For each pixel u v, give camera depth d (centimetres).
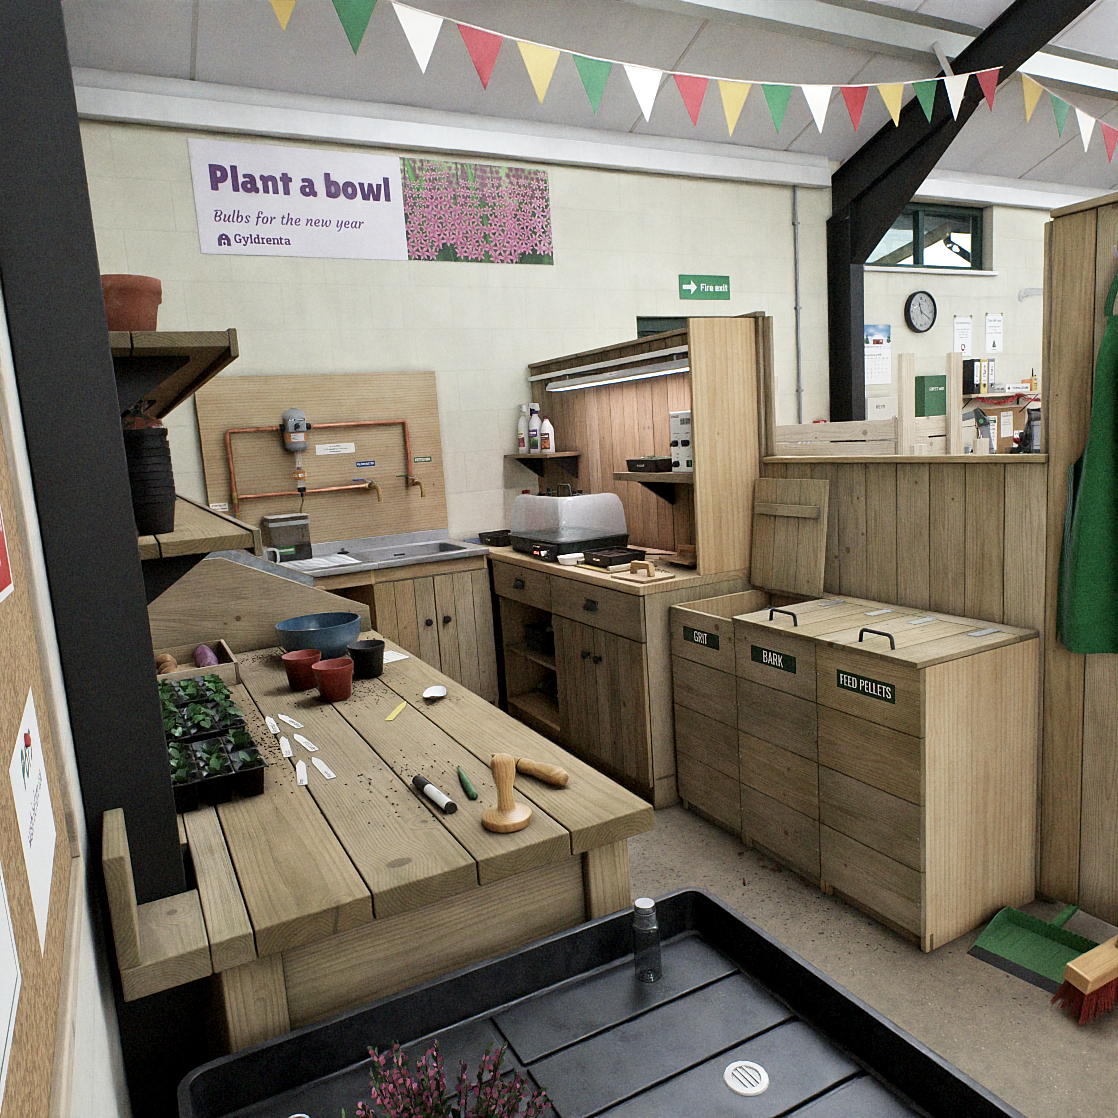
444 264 459.4
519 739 154.0
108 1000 99.3
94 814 103.7
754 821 279.0
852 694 233.4
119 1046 105.3
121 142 384.1
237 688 200.0
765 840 275.2
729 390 314.8
